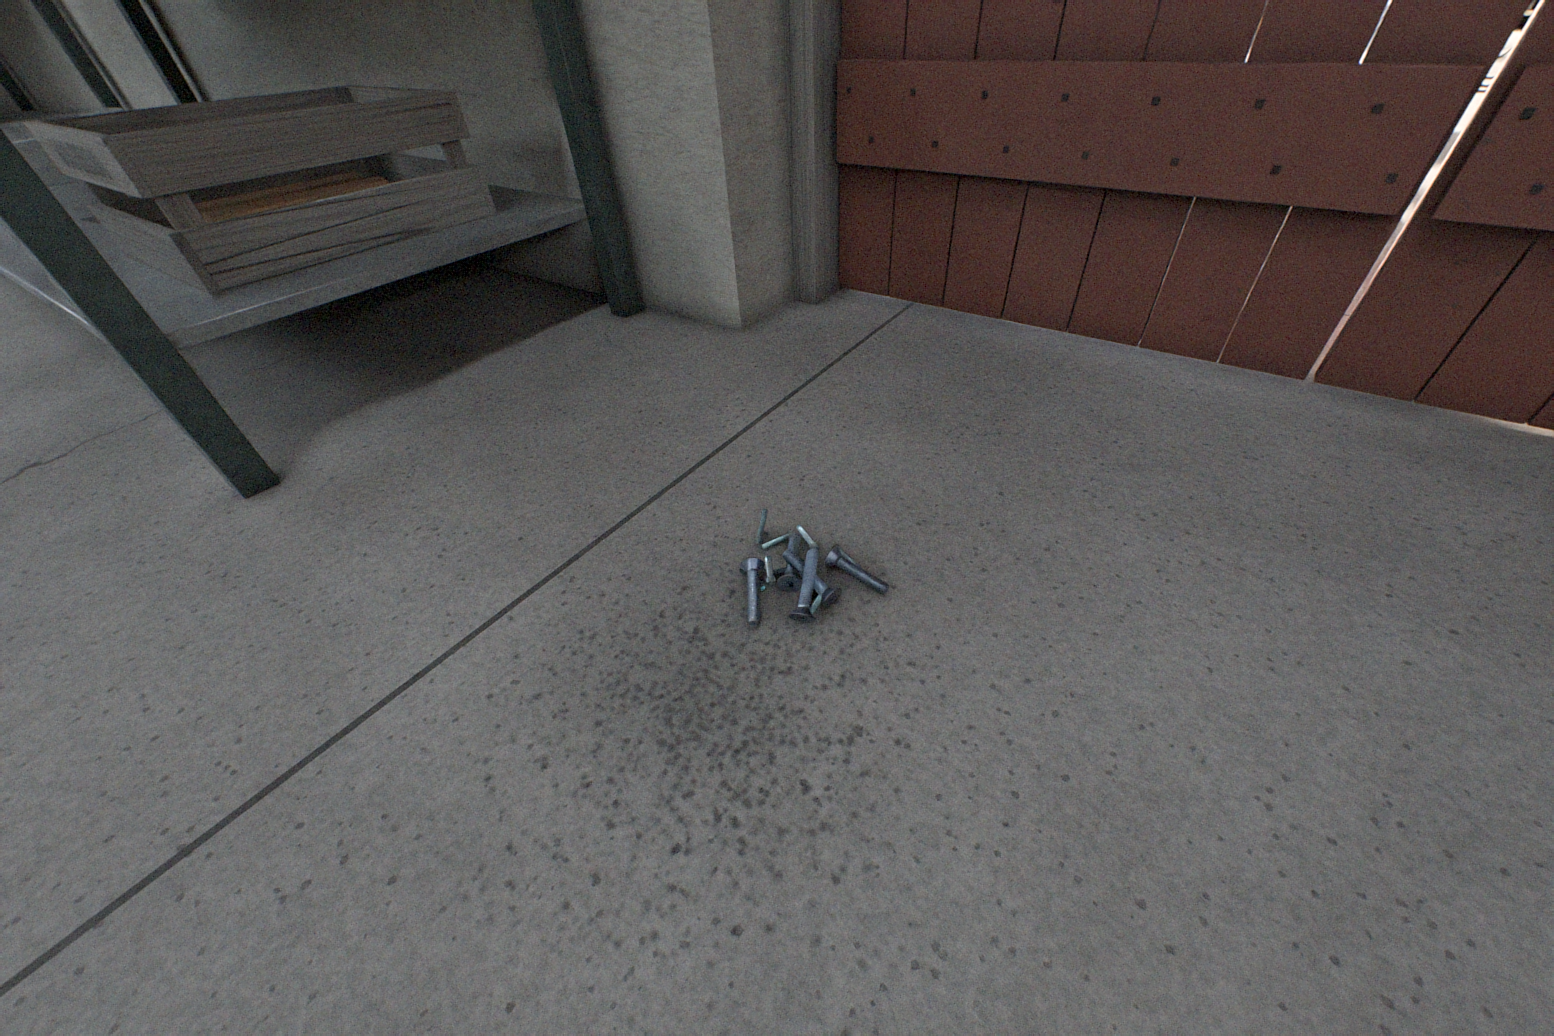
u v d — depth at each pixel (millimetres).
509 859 396
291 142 719
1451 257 661
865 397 833
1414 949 342
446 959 355
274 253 743
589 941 360
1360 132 628
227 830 417
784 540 619
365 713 483
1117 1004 329
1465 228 643
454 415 836
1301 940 347
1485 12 559
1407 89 595
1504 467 668
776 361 925
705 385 876
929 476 692
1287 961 340
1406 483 653
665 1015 332
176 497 713
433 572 602
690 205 922
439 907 376
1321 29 619
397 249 824
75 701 501
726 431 780
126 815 427
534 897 378
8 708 498
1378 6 591
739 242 931
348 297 1204
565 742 458
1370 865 375
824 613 544
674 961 351
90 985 352
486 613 558
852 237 1046
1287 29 632
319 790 436
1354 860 378
